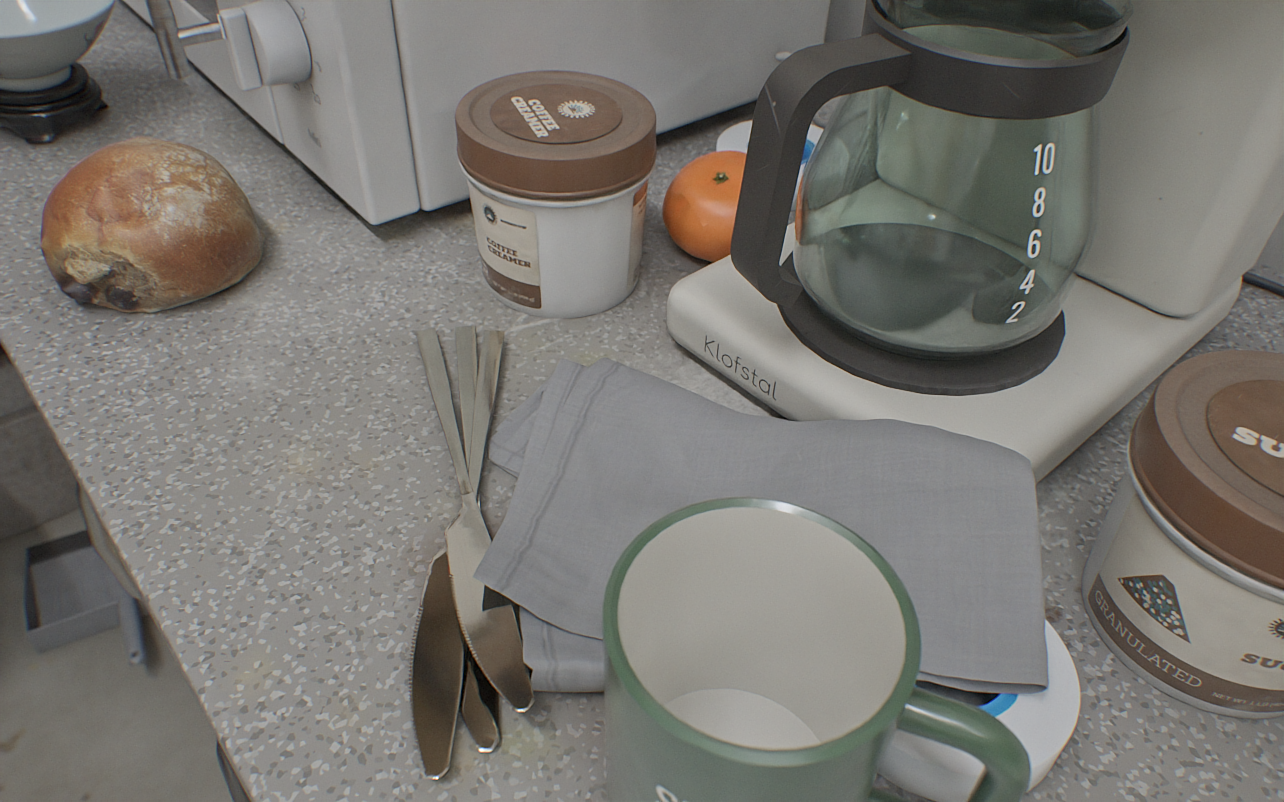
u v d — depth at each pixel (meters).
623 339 0.489
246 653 0.344
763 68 0.661
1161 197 0.428
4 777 1.249
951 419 0.394
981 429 0.390
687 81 0.621
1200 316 0.465
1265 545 0.290
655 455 0.411
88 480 0.401
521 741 0.323
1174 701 0.347
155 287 0.472
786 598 0.299
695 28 0.601
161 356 0.462
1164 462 0.312
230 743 0.319
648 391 0.433
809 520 0.275
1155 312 0.456
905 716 0.248
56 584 1.462
